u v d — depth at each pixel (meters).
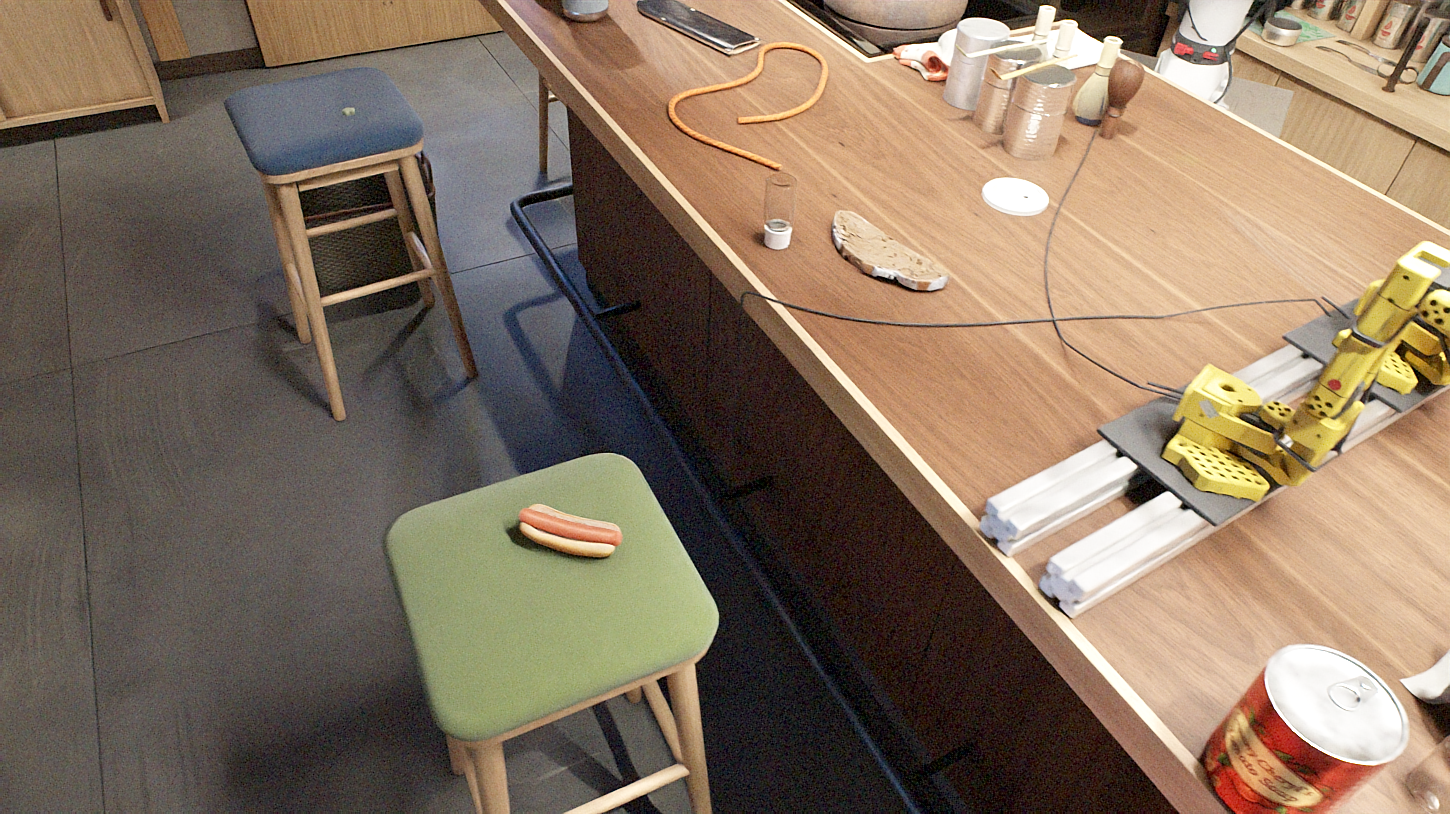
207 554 1.978
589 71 1.527
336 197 2.695
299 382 2.363
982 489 0.912
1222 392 0.846
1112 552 0.819
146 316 2.519
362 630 1.864
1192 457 0.864
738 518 2.111
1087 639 0.795
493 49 3.798
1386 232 1.281
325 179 1.950
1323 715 0.633
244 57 3.556
